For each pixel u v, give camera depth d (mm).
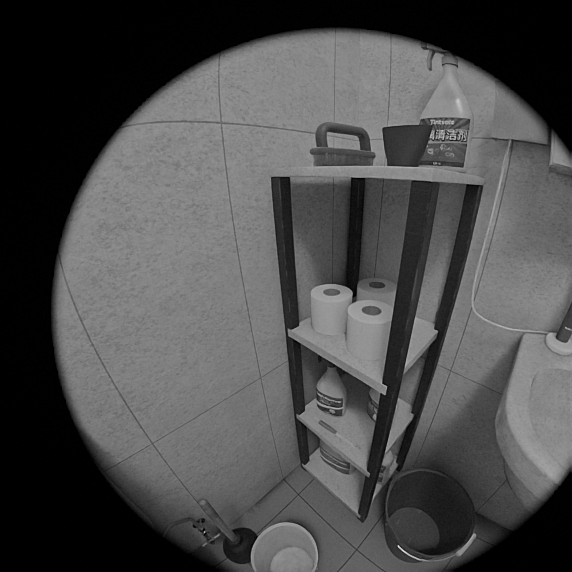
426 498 838
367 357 545
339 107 565
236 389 634
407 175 308
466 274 594
